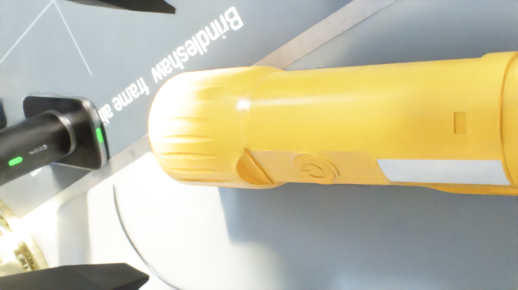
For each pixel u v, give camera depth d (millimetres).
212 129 263
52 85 403
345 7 263
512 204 248
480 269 266
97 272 173
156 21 330
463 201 260
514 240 252
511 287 259
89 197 419
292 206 317
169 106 281
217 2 302
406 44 253
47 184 445
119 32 350
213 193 347
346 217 299
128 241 409
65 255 463
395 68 229
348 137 229
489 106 197
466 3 233
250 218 337
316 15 273
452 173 214
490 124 197
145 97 354
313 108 238
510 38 227
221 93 264
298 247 323
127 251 413
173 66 333
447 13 239
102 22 355
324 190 302
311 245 318
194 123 269
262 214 330
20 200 477
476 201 257
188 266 380
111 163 392
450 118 206
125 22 344
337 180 250
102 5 152
